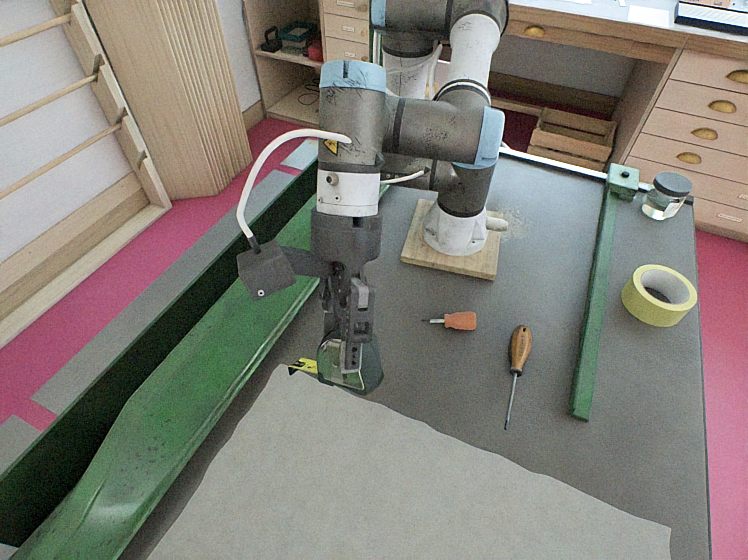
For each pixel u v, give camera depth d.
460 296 0.763
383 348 0.689
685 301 0.701
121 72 1.719
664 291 0.767
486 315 0.736
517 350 0.655
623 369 0.669
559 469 0.567
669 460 0.576
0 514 0.540
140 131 1.905
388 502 0.536
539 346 0.695
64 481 0.622
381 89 0.383
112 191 1.923
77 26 1.486
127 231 2.006
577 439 0.594
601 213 0.911
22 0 1.392
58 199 1.727
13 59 1.425
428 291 0.770
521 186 0.982
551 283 0.786
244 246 0.853
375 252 0.426
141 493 0.504
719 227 2.045
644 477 0.561
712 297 1.807
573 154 2.476
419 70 0.606
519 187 0.980
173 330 0.738
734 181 1.822
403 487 0.548
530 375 0.660
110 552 0.467
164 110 1.861
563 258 0.830
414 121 0.449
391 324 0.721
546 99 2.965
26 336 1.631
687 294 0.714
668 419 0.615
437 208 0.782
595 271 0.776
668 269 0.749
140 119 1.868
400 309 0.742
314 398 0.628
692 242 0.866
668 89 1.694
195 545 0.502
